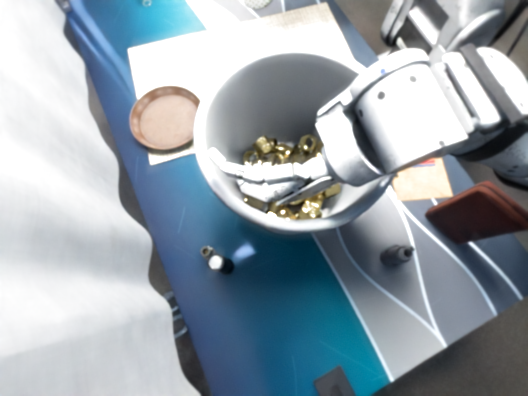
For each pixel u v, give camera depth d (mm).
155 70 786
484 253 640
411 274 626
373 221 662
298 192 344
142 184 688
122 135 728
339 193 646
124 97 762
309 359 576
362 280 622
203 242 646
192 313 602
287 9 857
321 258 636
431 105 255
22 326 254
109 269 480
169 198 678
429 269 630
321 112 318
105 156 650
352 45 817
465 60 263
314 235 652
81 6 859
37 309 286
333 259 636
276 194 367
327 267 630
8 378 224
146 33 828
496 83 252
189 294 613
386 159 279
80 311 340
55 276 355
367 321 597
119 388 358
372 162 349
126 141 723
